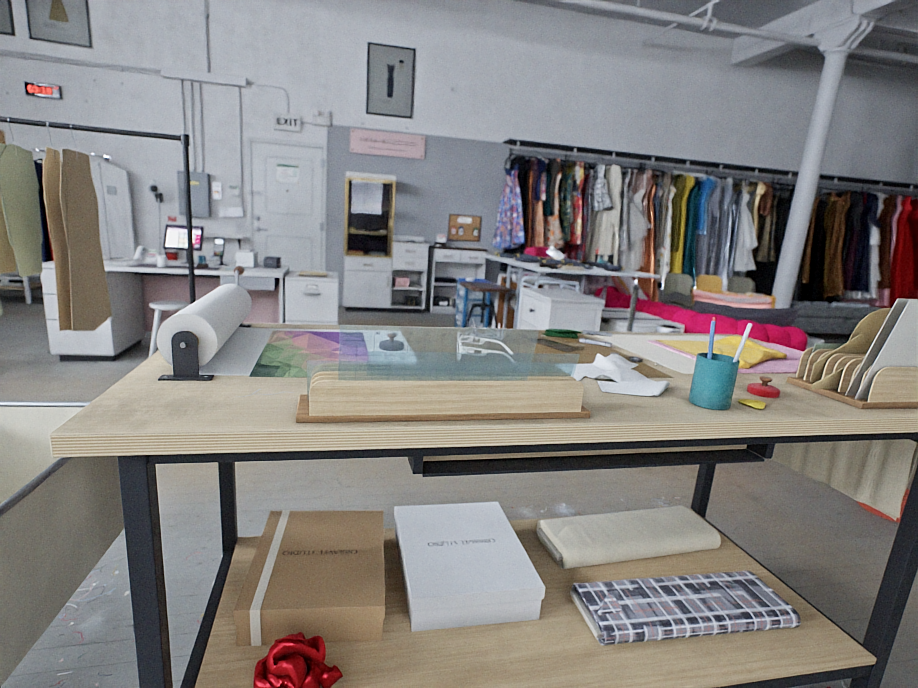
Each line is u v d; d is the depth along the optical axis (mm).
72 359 3975
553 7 6959
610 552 1542
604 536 1592
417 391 812
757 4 6492
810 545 2176
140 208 6499
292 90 6540
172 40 6136
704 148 7947
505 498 2396
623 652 1236
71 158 2249
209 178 6555
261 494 2280
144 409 793
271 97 6509
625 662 1207
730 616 1313
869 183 8705
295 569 1299
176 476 2379
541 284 4667
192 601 1626
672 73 7546
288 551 1367
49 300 3789
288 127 6593
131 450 716
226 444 743
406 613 1314
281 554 1353
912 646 1654
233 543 1536
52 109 6052
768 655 1258
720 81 7735
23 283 6076
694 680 1171
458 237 7450
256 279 4074
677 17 5853
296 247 7020
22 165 2290
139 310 4505
